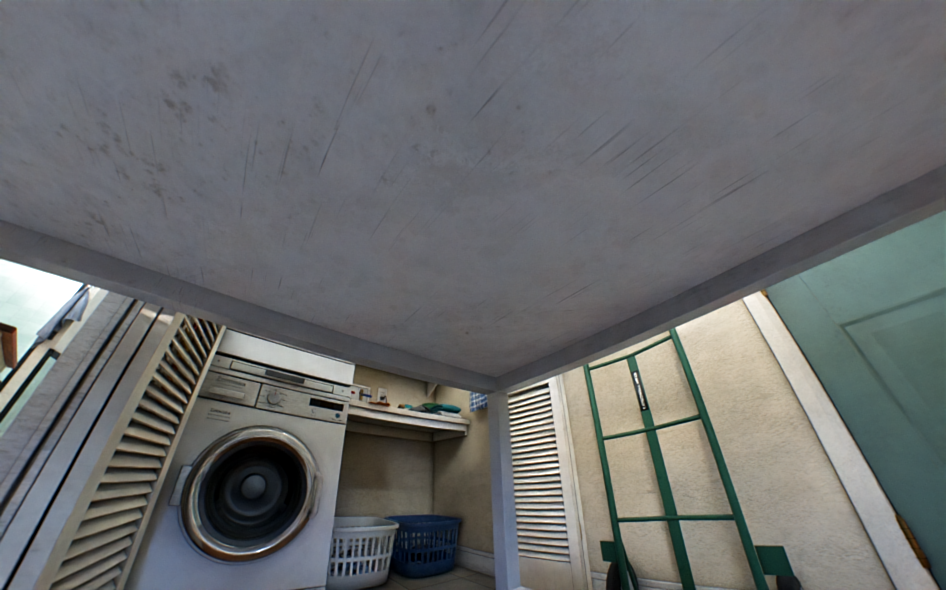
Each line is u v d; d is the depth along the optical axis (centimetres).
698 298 49.5
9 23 14.6
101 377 37.5
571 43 20.4
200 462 74.4
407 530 135.3
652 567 82.0
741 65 20.6
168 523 65.3
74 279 35.3
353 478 162.5
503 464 75.2
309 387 112.2
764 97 22.6
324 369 120.5
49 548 26.6
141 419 44.8
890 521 46.9
